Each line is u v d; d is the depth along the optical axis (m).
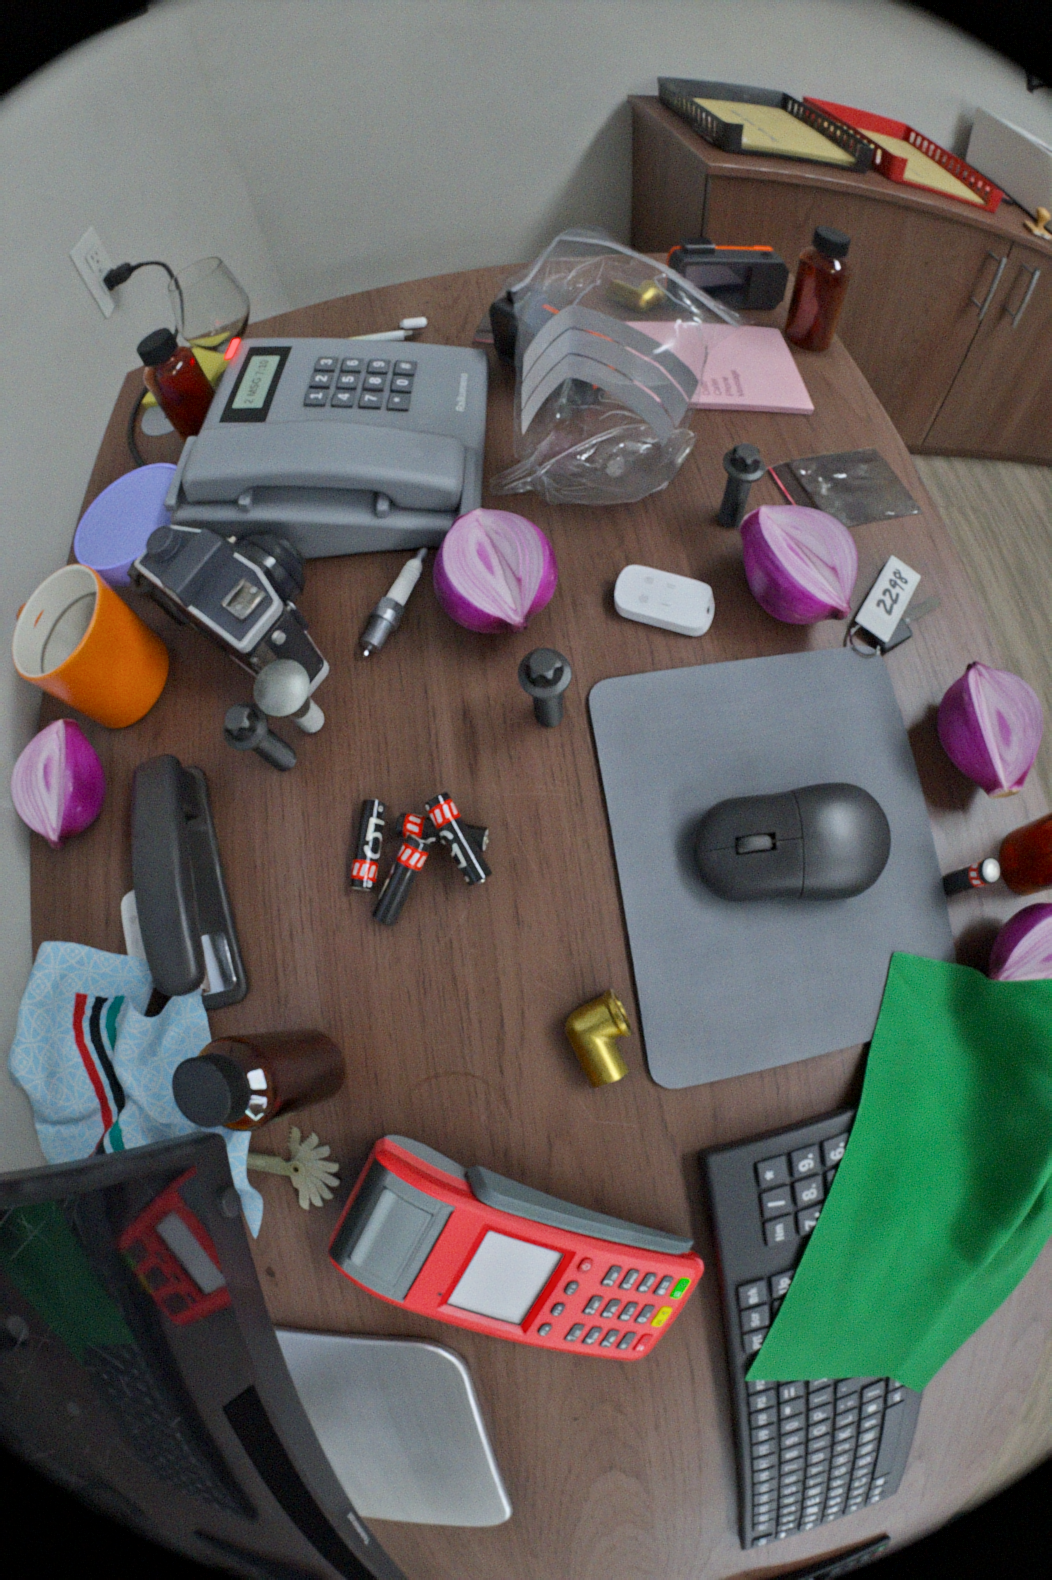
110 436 0.518
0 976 0.354
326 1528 0.135
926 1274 0.268
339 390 0.429
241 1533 0.087
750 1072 0.334
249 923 0.379
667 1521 0.226
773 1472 0.224
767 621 0.411
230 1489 0.112
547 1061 0.348
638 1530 0.223
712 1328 0.291
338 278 1.156
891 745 0.380
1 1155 0.290
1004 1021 0.298
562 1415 0.276
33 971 0.307
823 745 0.383
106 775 0.413
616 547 0.433
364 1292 0.310
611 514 0.441
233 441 0.367
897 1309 0.263
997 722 0.339
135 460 0.495
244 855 0.391
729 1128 0.330
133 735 0.420
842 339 0.967
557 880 0.376
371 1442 0.261
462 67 0.675
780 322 0.499
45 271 0.372
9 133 0.178
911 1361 0.248
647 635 0.413
